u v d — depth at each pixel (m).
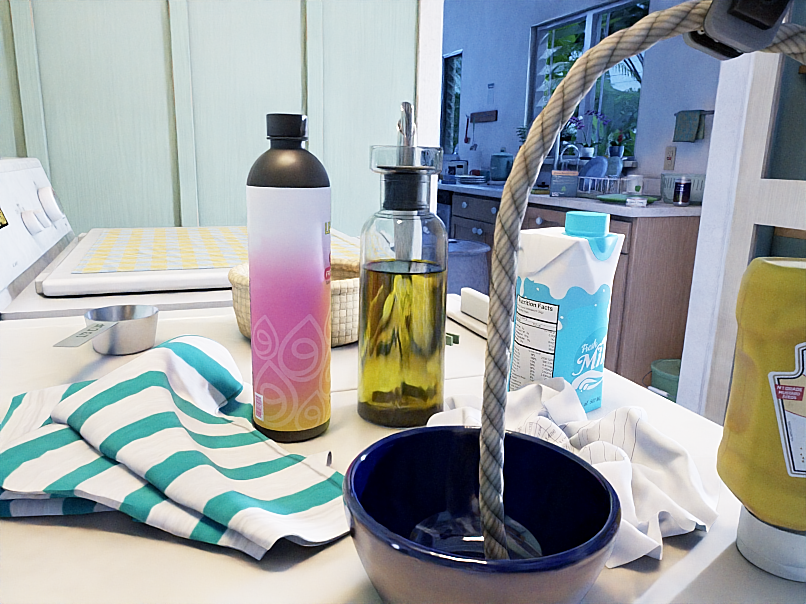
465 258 2.549
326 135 1.567
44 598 0.267
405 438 0.298
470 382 0.534
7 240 0.848
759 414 0.278
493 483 0.254
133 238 1.157
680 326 2.841
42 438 0.361
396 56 1.583
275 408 0.409
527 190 0.228
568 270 0.429
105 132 1.396
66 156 1.380
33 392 0.455
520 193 0.227
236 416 0.439
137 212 1.455
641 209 2.610
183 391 0.418
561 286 0.434
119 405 0.368
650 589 0.282
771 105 1.914
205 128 1.465
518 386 0.477
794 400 0.272
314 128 1.541
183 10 1.385
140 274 0.832
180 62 1.406
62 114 1.359
